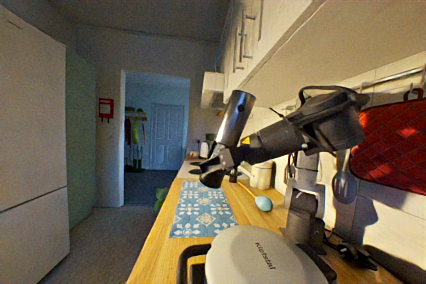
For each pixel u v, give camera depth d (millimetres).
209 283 181
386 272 278
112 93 1756
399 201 283
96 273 979
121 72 1745
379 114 279
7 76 663
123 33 1708
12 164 705
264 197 511
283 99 665
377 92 331
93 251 1159
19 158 735
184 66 1842
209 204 537
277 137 187
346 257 306
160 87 3780
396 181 247
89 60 1685
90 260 1075
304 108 173
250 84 509
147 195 2313
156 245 320
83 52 1668
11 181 704
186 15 1440
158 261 279
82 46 1660
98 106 1748
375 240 317
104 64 1712
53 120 912
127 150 3815
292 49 292
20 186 745
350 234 371
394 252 284
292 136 176
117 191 1862
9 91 675
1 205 667
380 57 290
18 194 737
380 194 315
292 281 174
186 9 1366
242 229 278
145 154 3823
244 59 475
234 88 592
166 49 1792
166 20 1520
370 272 277
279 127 189
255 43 383
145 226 1541
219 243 242
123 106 1850
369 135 294
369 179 289
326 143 165
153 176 3338
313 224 330
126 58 1740
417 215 257
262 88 540
